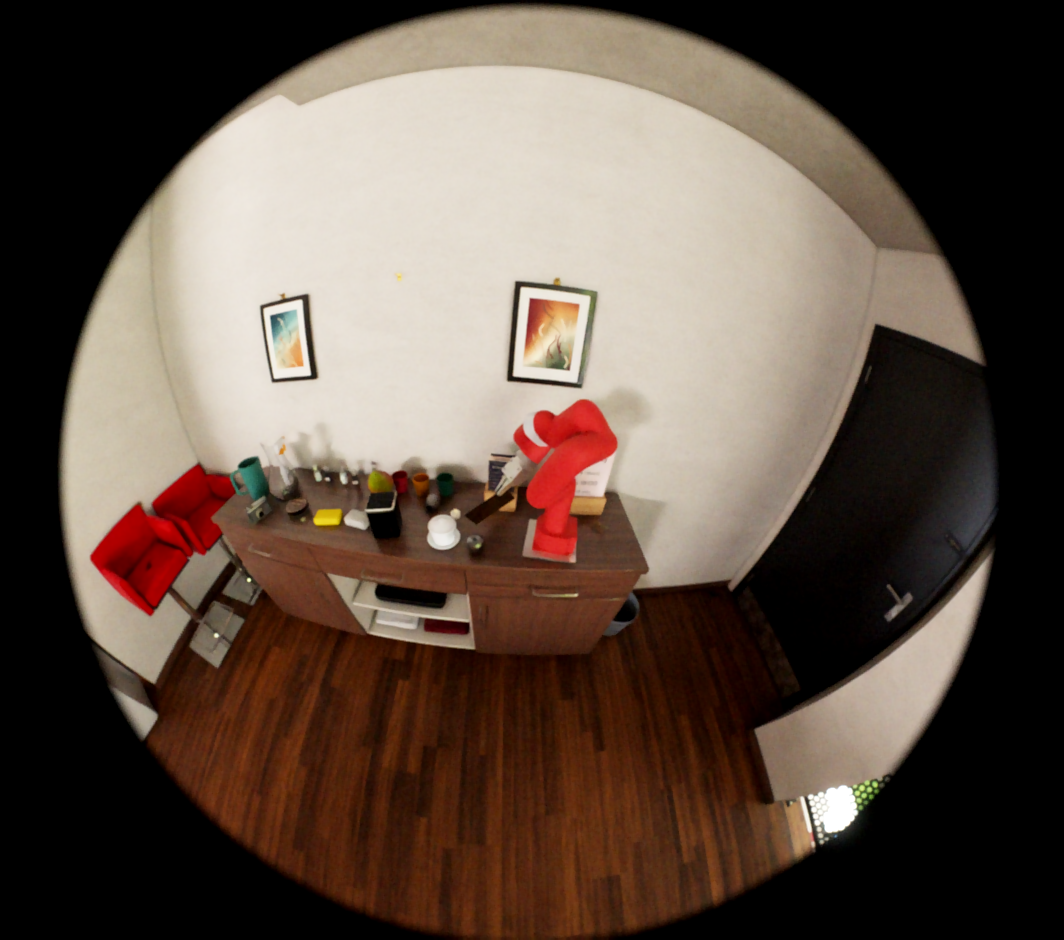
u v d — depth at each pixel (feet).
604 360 3.149
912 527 1.688
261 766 1.679
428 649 4.454
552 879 1.297
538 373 3.189
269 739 2.135
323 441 3.619
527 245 2.402
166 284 1.574
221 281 1.978
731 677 4.048
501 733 3.352
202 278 1.827
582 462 1.989
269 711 2.535
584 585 3.123
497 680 4.149
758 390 3.281
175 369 2.479
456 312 2.797
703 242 2.247
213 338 2.420
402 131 1.447
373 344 2.921
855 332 2.486
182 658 2.295
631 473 4.074
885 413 2.229
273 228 1.810
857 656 2.100
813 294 2.334
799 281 2.280
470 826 1.984
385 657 4.135
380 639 4.411
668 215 2.113
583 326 2.880
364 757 2.552
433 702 3.635
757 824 1.380
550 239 2.365
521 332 2.915
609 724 3.535
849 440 3.032
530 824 2.093
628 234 2.296
